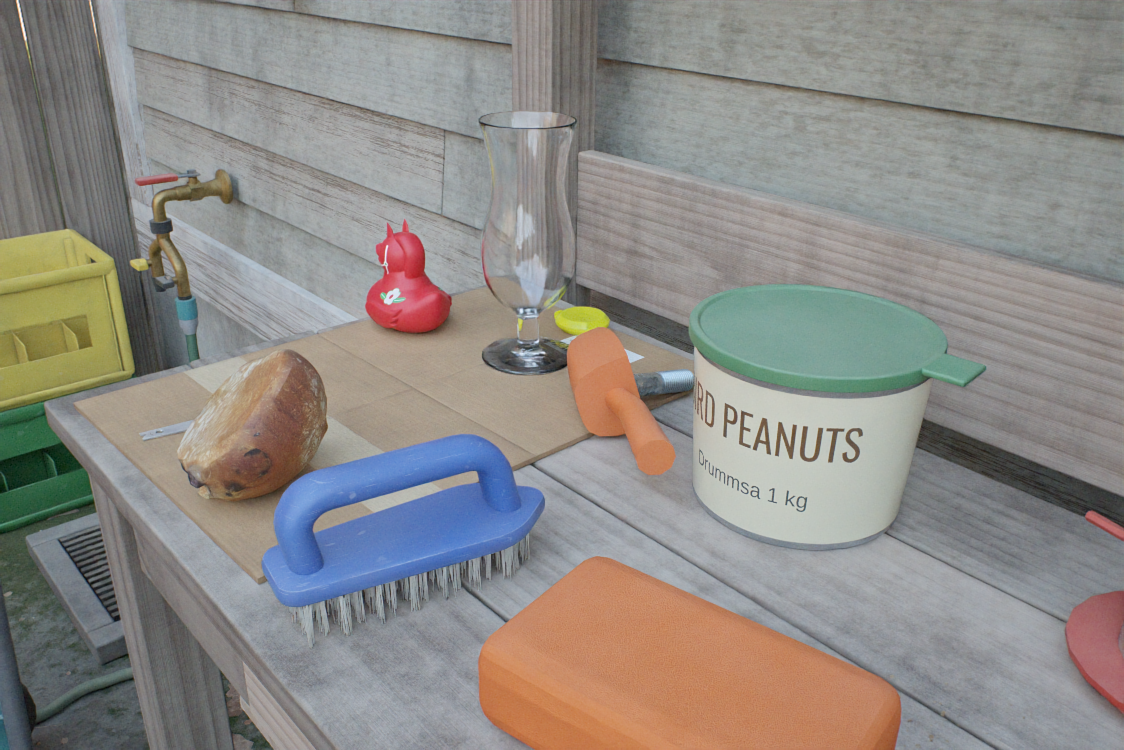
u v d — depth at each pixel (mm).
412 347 845
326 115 1465
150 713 867
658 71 946
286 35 1491
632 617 447
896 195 782
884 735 396
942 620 527
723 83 890
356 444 685
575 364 704
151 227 1706
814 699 401
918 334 587
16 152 2088
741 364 545
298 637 506
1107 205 666
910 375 534
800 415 542
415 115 1269
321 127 1483
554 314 900
